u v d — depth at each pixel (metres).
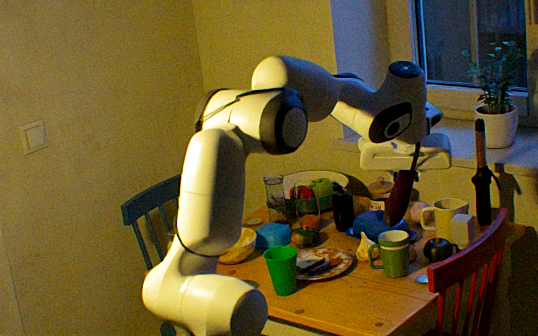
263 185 3.371
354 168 3.099
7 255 2.846
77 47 2.968
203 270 1.794
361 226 2.747
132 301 3.267
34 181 2.911
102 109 3.070
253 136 1.762
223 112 1.795
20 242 2.901
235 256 2.673
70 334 3.086
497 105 2.825
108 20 3.044
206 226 1.729
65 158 2.986
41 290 2.980
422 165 2.274
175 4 3.246
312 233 2.741
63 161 2.982
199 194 1.730
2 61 2.778
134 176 3.205
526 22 2.804
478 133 2.652
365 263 2.628
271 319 2.542
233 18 3.211
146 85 3.195
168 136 3.297
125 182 3.179
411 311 2.360
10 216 2.863
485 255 2.444
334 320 2.363
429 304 2.398
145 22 3.158
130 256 3.236
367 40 3.118
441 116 2.238
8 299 2.867
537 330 2.871
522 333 2.907
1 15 2.757
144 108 3.201
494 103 2.859
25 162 2.879
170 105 3.286
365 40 3.110
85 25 2.981
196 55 3.348
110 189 3.135
